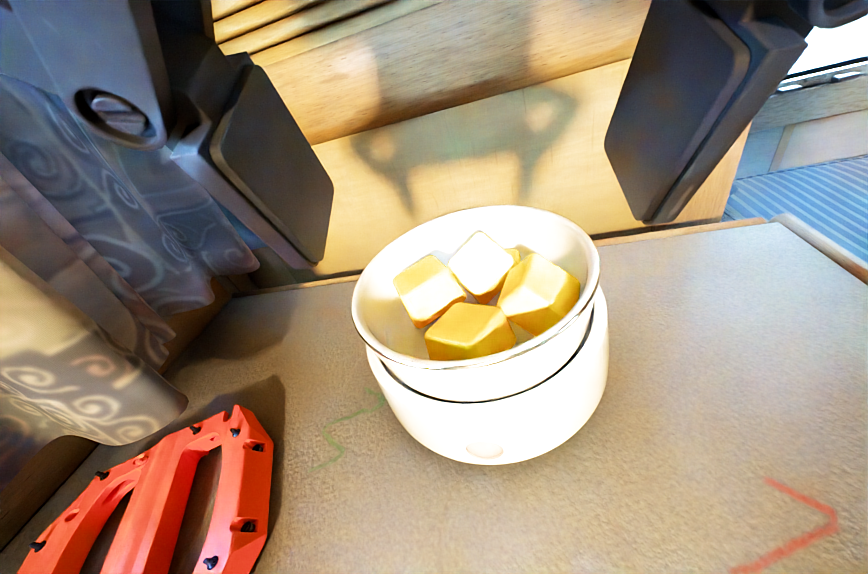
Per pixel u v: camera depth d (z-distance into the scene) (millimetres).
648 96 66
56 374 126
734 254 202
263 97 68
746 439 127
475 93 225
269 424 194
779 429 127
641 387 153
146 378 145
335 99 235
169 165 215
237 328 286
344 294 283
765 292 175
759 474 118
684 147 57
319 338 245
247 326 284
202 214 237
